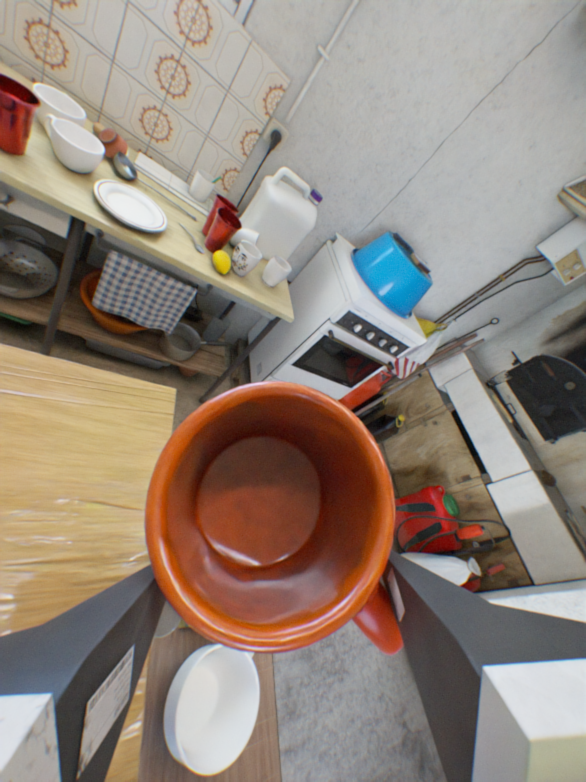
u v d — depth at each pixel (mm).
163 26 883
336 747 1165
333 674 1304
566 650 62
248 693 440
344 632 1439
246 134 1118
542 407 2036
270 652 86
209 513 173
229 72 981
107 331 1234
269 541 173
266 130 1098
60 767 53
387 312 1296
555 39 1038
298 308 1527
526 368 2175
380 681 1424
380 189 1359
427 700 77
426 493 1927
